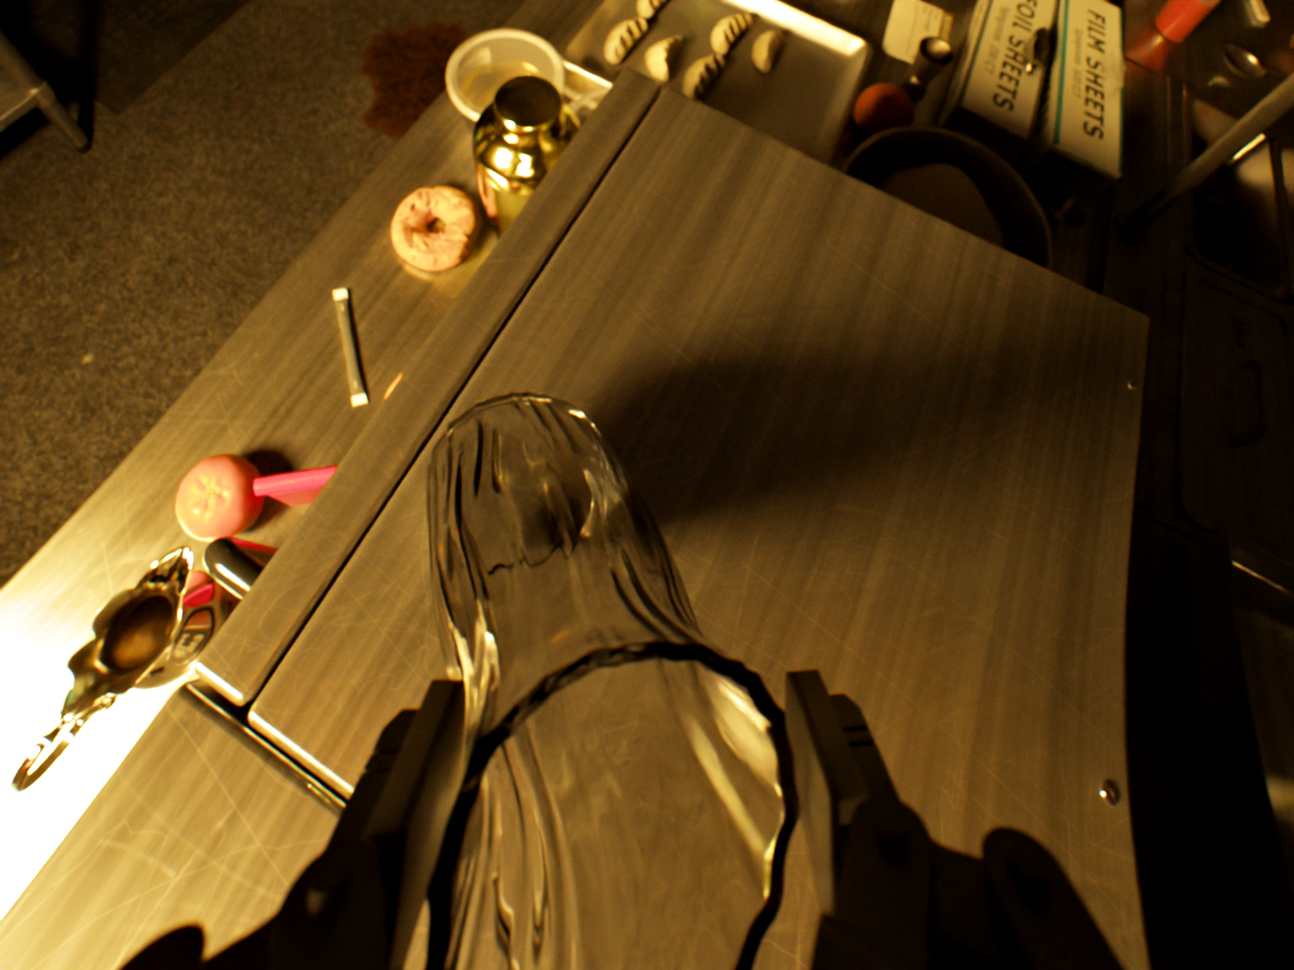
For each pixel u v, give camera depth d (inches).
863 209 17.96
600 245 16.12
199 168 63.22
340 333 24.78
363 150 68.30
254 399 22.59
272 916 3.65
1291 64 46.39
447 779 4.69
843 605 12.09
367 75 73.79
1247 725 19.44
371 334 25.02
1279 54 46.84
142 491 20.04
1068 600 12.61
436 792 4.42
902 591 12.38
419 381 13.46
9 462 45.57
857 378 15.14
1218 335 30.97
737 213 17.28
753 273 16.35
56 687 17.21
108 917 8.54
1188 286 32.20
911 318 16.26
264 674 9.97
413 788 4.13
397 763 4.31
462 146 30.81
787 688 5.37
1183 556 24.33
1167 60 43.53
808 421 14.37
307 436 22.26
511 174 21.87
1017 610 12.39
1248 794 18.84
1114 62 37.10
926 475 13.95
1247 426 28.14
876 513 13.31
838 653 11.54
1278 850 17.92
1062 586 12.77
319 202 63.95
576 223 16.40
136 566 18.87
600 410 13.81
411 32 78.34
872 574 12.53
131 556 18.99
